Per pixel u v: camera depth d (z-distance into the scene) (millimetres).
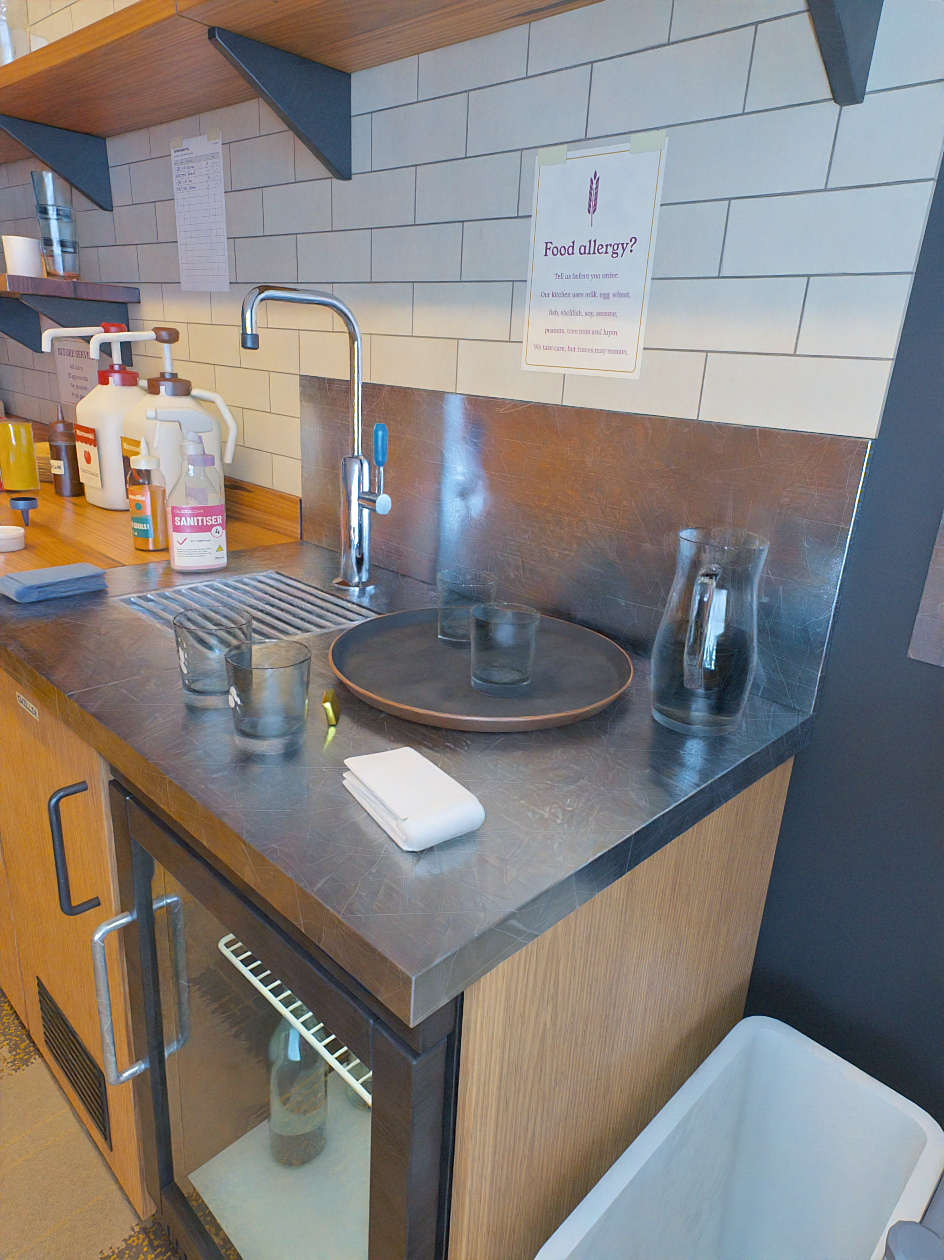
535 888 586
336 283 1329
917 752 849
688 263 906
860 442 811
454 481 1221
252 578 1303
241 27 1060
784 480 872
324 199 1308
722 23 833
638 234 940
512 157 1041
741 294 871
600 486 1038
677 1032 882
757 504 898
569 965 657
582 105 958
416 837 608
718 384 909
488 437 1156
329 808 670
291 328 1439
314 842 624
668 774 757
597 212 971
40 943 1241
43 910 1191
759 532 903
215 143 1482
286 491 1556
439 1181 657
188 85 1327
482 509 1192
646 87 900
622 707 895
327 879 583
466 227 1116
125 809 881
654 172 912
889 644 846
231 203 1487
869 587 849
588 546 1071
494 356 1127
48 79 1358
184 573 1289
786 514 877
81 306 1780
